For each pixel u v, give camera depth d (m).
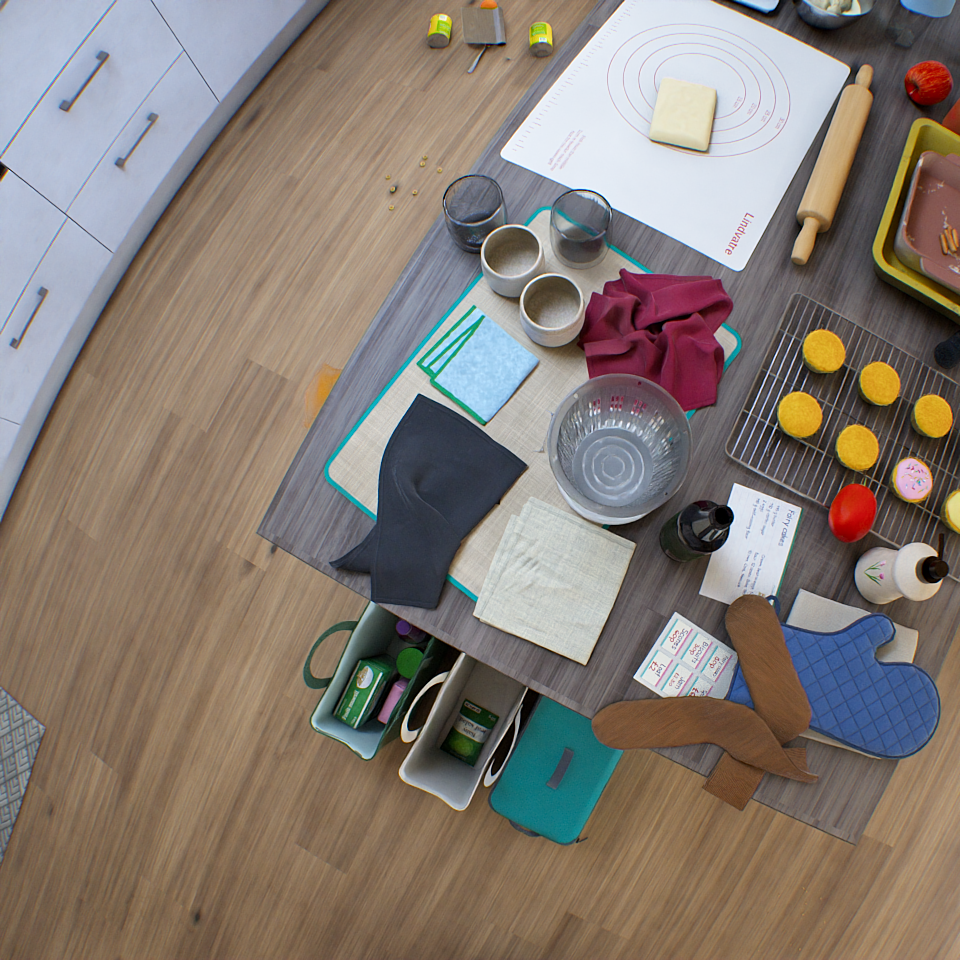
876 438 0.880
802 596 0.842
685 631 0.853
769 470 0.874
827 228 0.882
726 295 0.893
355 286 1.848
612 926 1.677
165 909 1.664
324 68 1.936
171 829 1.691
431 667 1.611
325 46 1.947
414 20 1.956
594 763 1.460
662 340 0.852
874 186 0.920
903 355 0.892
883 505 0.871
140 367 1.826
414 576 0.847
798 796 0.833
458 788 1.518
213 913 1.667
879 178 0.922
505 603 0.849
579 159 0.918
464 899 1.683
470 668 1.720
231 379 1.821
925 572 0.708
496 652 0.850
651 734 0.832
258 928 1.665
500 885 1.688
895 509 0.870
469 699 1.733
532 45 1.875
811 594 0.843
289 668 1.742
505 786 1.455
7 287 1.382
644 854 1.698
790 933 1.673
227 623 1.752
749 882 1.689
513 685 1.737
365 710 1.510
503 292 0.865
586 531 0.860
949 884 1.683
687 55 0.941
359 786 1.712
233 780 1.709
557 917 1.679
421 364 0.880
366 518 0.866
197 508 1.784
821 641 0.811
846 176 0.880
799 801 0.832
